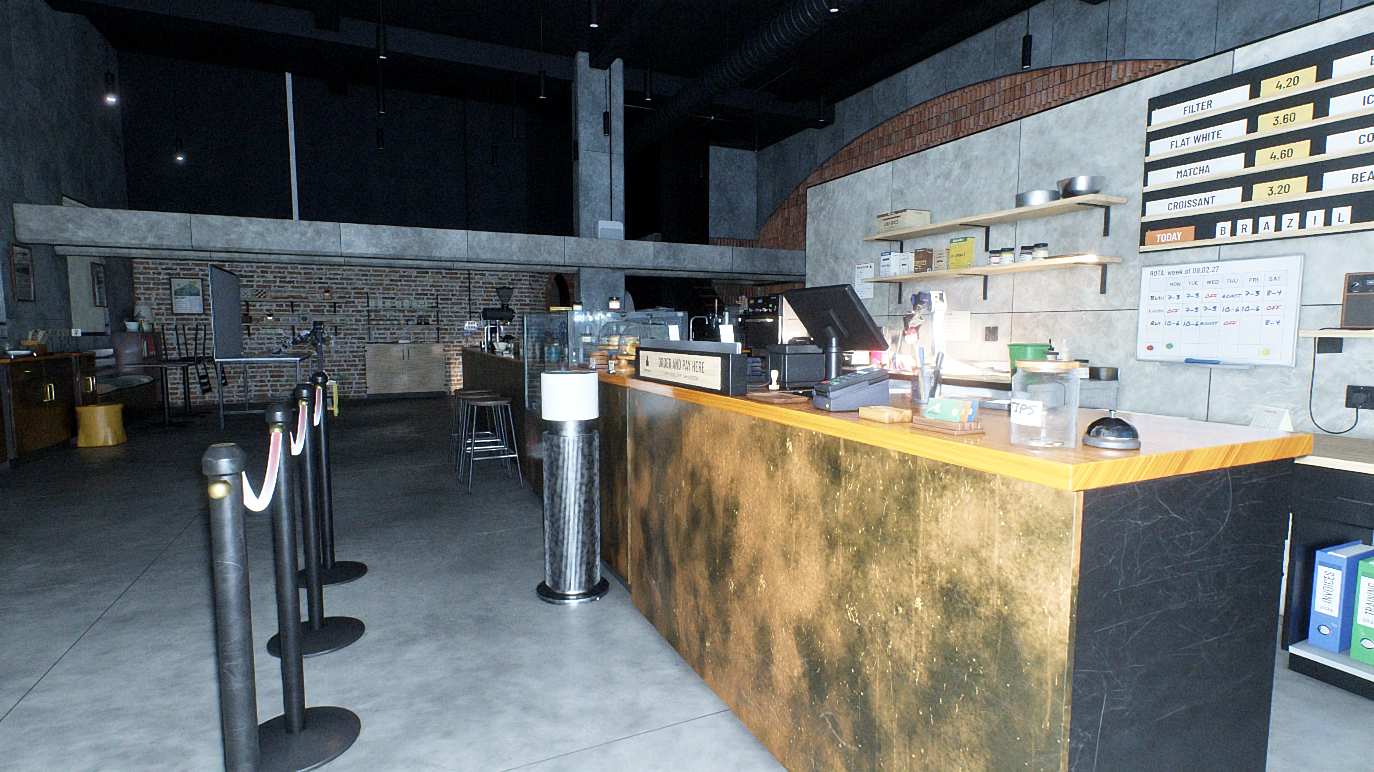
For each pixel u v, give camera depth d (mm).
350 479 5016
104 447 6352
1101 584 1031
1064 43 7553
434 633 2486
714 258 9543
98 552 3380
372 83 10397
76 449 6246
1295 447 1229
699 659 2177
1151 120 3009
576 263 8712
